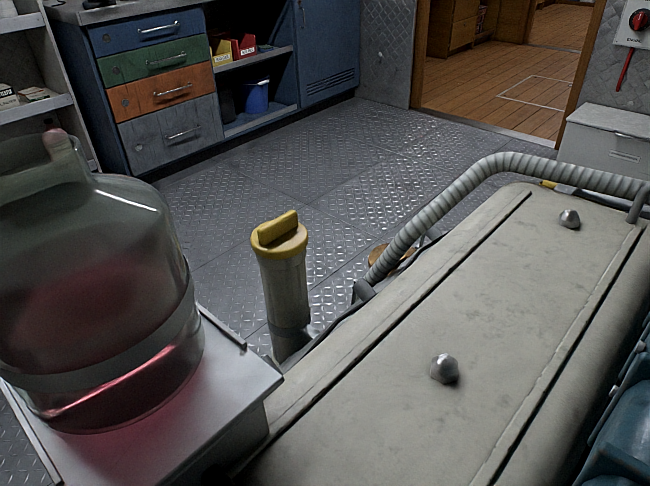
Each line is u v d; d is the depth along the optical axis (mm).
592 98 2369
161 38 2148
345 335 403
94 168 2405
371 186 2365
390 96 3258
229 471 302
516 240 503
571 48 4441
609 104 2327
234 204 2268
